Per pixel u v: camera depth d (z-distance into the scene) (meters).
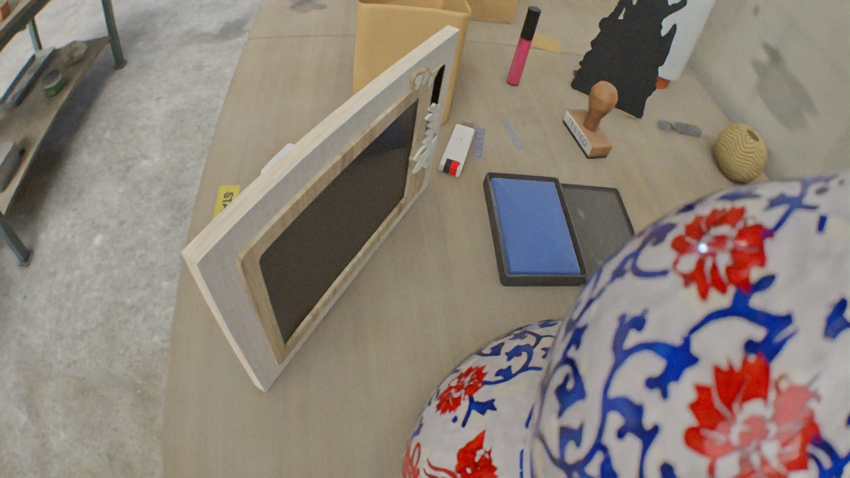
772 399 0.051
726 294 0.066
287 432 0.259
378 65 0.398
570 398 0.089
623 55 0.493
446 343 0.316
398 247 0.361
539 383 0.115
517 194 0.396
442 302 0.336
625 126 0.520
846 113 0.364
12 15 0.774
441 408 0.183
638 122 0.533
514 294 0.349
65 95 1.280
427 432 0.178
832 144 0.399
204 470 0.231
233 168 0.388
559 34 0.655
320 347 0.300
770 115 0.517
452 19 0.363
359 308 0.323
